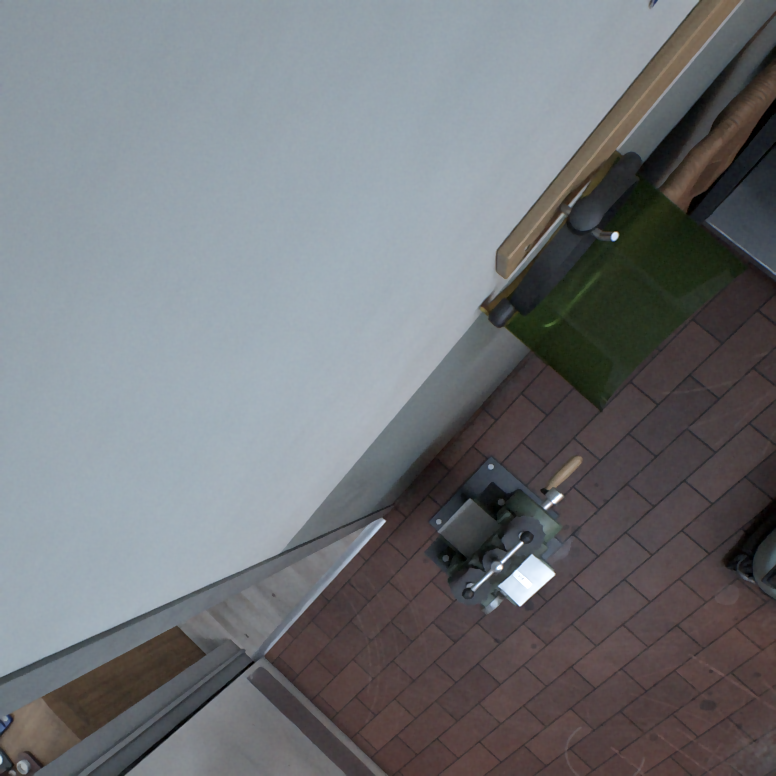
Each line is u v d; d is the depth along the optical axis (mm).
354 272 395
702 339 1909
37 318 210
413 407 993
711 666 2113
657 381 1975
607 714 2270
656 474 2037
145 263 232
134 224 213
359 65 244
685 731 2190
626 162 690
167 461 388
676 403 1971
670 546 2071
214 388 362
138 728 1912
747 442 1930
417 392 917
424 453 1768
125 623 588
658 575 2104
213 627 2776
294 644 2654
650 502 2062
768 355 1862
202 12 173
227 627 2750
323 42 219
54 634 460
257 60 201
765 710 2087
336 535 1473
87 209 192
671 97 765
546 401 2100
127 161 190
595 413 2057
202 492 486
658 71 564
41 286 201
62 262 200
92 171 183
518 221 628
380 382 682
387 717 2582
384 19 235
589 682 2266
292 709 2522
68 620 462
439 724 2509
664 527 2064
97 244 206
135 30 161
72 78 158
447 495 2288
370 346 548
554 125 489
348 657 2580
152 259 234
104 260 214
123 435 318
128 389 289
